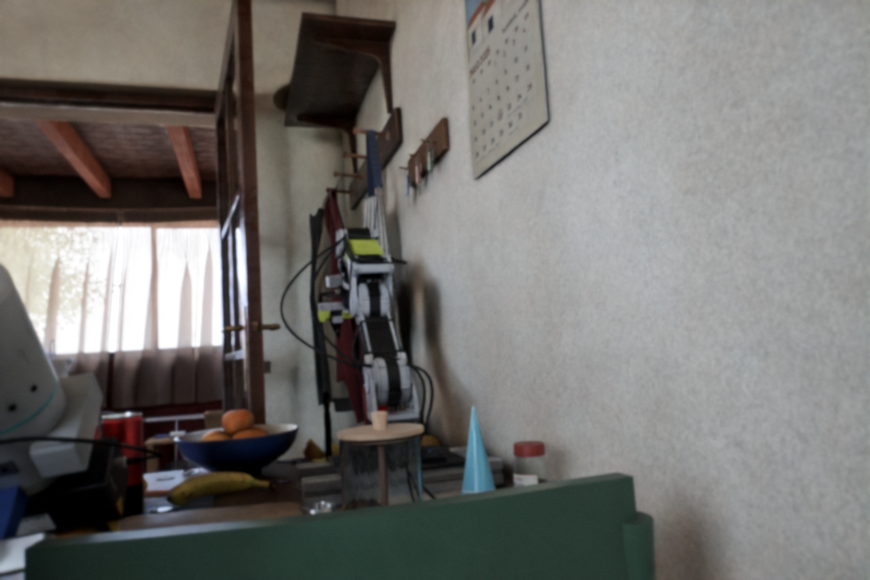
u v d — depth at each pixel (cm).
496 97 106.1
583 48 80.4
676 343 64.9
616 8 73.2
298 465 107.7
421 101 152.0
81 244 512.6
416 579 36.9
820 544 49.1
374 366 105.6
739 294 56.4
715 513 60.1
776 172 52.1
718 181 58.4
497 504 39.0
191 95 260.8
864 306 45.0
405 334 174.2
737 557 57.6
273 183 259.8
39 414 52.4
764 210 53.4
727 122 57.1
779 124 51.7
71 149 408.8
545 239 92.1
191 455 115.9
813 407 49.4
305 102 220.2
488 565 38.3
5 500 52.1
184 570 34.8
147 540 34.8
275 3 269.2
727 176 57.4
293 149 263.9
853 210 45.6
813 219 48.9
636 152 70.4
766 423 53.9
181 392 520.0
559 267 88.3
